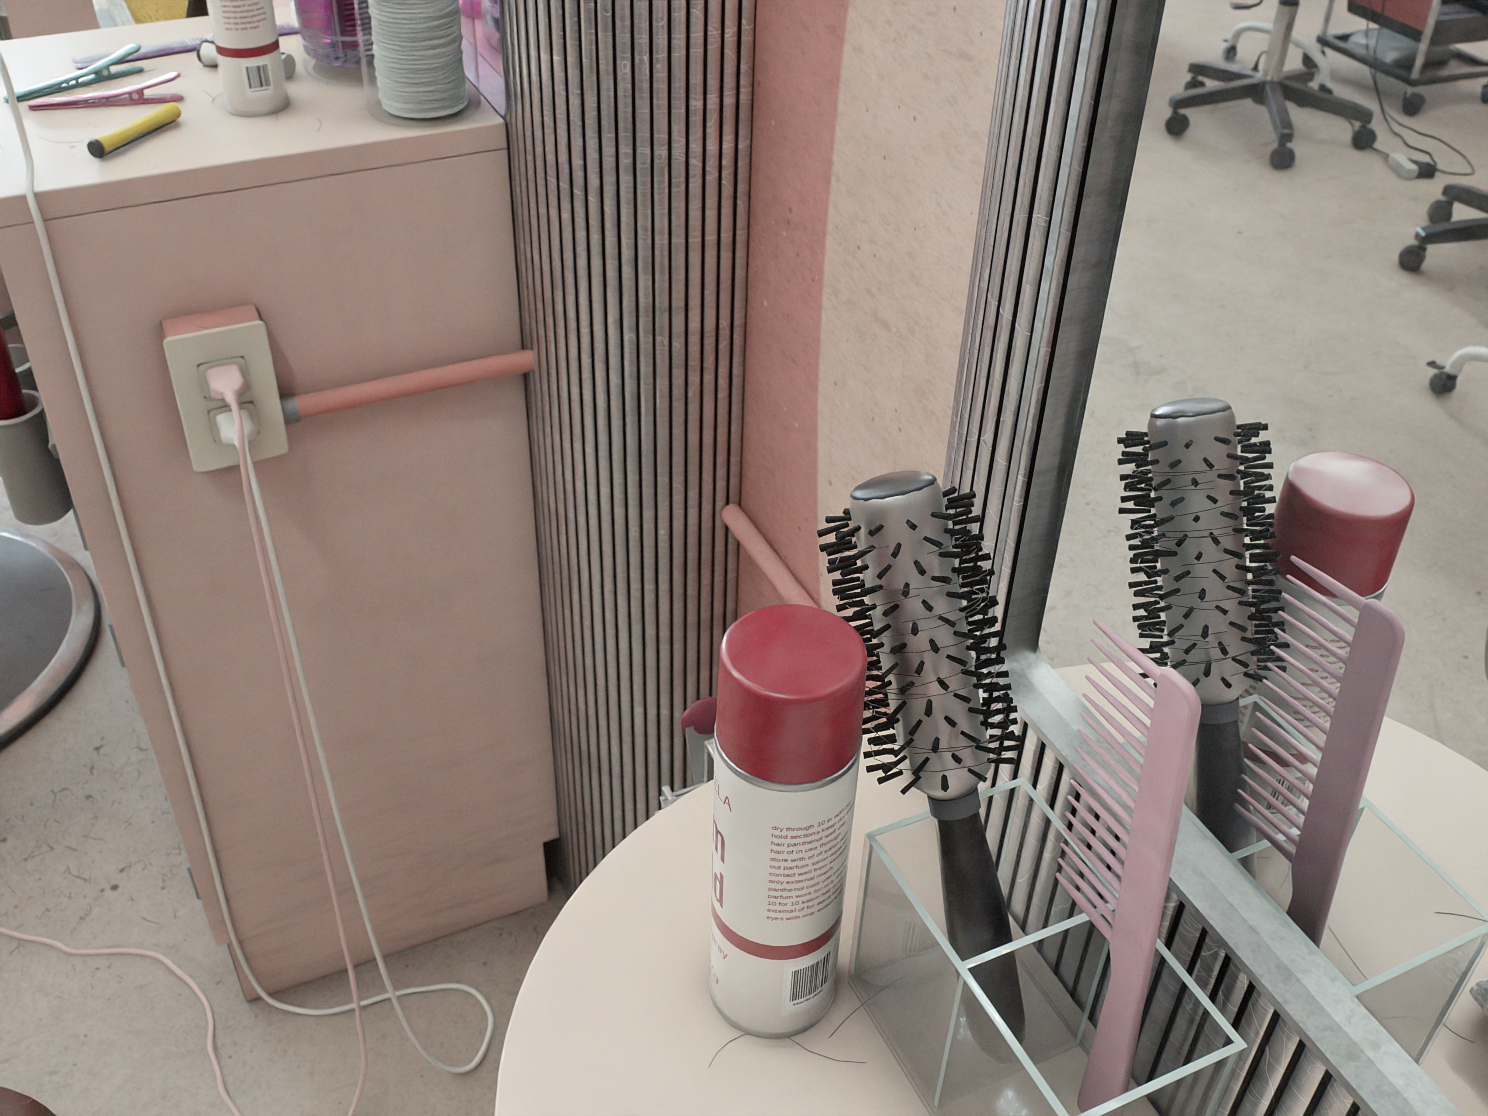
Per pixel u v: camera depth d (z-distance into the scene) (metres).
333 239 1.082
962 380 0.594
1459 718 0.395
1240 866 0.502
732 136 1.030
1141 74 0.450
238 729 1.309
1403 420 0.388
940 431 0.893
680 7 0.961
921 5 0.796
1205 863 0.521
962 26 0.765
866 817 0.686
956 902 0.552
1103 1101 0.540
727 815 0.521
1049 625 0.580
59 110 1.090
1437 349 0.372
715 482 1.214
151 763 1.798
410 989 1.539
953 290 0.839
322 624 1.283
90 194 0.987
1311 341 0.412
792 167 0.992
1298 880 0.475
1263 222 0.418
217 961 1.566
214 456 1.104
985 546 0.587
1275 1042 0.487
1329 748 0.446
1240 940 0.499
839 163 0.928
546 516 1.286
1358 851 0.445
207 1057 1.472
